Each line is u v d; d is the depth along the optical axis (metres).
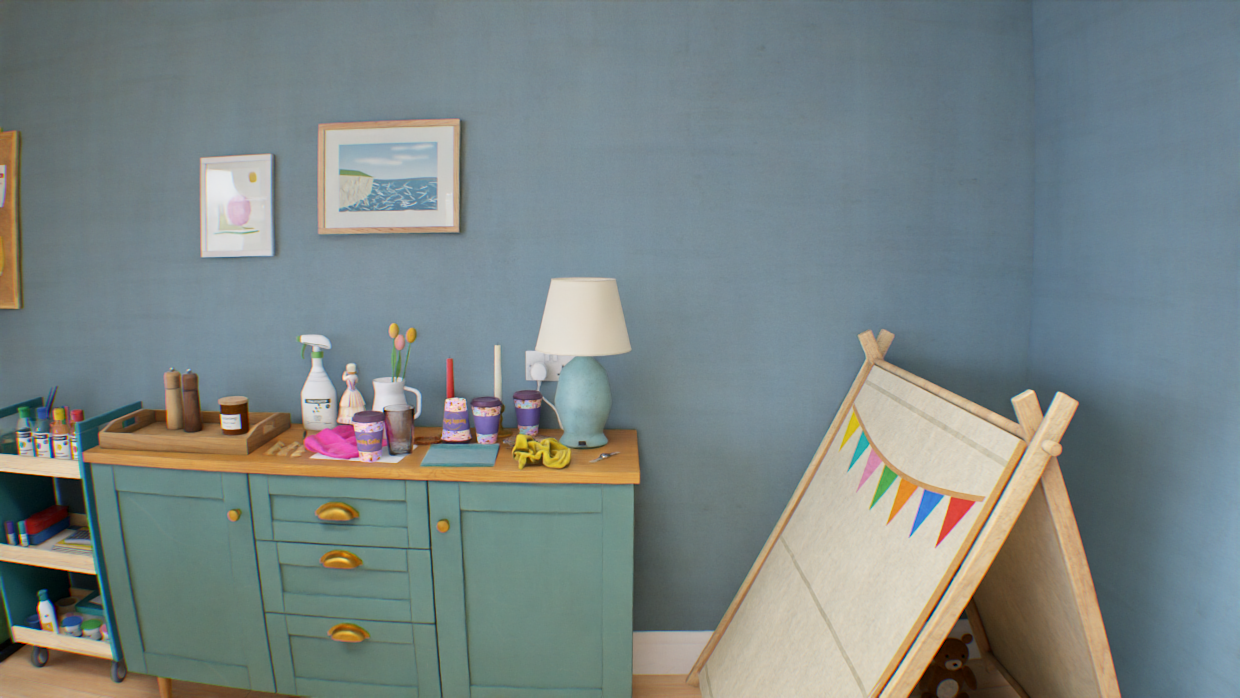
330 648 1.891
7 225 2.145
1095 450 1.857
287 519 1.845
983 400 2.258
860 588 1.579
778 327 2.225
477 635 1.886
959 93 2.141
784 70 2.132
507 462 1.881
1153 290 1.616
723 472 2.277
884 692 1.272
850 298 2.216
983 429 1.401
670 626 2.339
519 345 2.225
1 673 1.952
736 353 2.233
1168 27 1.478
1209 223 1.404
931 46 2.123
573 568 1.865
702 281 2.206
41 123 2.117
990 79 2.136
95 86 2.107
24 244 2.167
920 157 2.165
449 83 2.128
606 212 2.179
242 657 1.895
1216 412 1.386
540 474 1.813
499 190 2.169
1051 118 2.057
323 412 2.137
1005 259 2.204
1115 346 1.778
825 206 2.182
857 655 1.447
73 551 2.023
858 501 1.794
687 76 2.133
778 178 2.171
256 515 1.834
